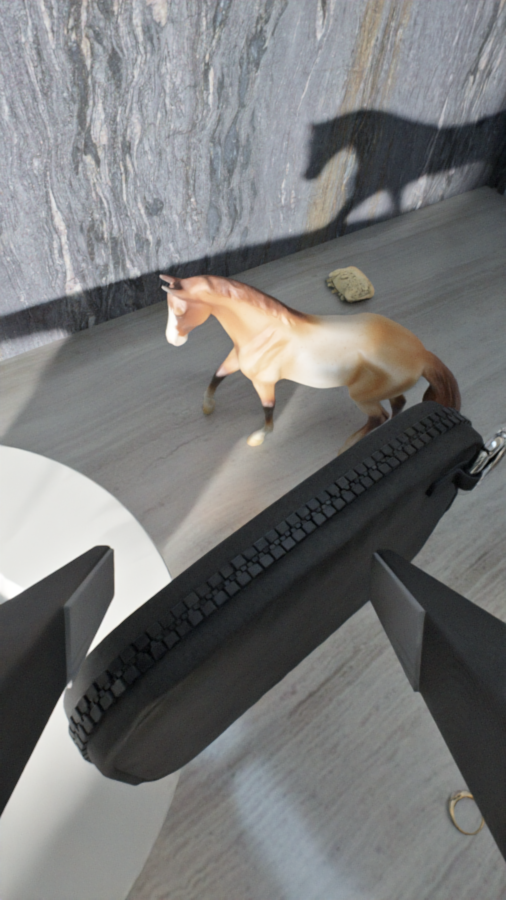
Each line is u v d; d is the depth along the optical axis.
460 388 0.527
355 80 0.512
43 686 0.092
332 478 0.139
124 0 0.350
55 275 0.461
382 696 0.349
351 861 0.294
